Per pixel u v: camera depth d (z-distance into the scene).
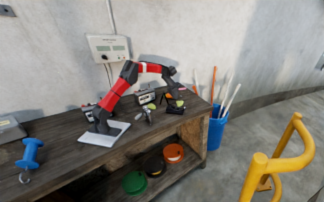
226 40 1.183
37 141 0.252
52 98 0.330
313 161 2.808
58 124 0.362
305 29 2.131
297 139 3.025
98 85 0.505
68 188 0.566
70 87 0.381
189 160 1.435
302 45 2.527
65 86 0.359
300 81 4.030
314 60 3.662
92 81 0.464
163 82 0.941
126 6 0.385
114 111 0.598
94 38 0.339
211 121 1.478
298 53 2.670
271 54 2.016
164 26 0.627
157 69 0.627
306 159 0.913
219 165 1.793
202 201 1.421
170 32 0.692
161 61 0.797
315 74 4.701
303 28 2.061
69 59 0.320
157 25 0.586
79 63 0.365
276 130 2.875
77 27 0.281
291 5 1.407
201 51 1.052
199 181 1.531
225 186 1.666
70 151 0.361
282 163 0.794
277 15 1.405
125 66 0.458
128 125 0.604
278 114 3.340
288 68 2.848
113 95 0.454
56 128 0.350
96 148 0.446
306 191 2.244
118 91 0.470
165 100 0.881
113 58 0.467
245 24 1.191
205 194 1.483
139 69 0.514
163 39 0.688
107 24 0.371
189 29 0.793
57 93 0.340
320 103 5.632
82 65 0.381
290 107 3.927
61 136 0.355
